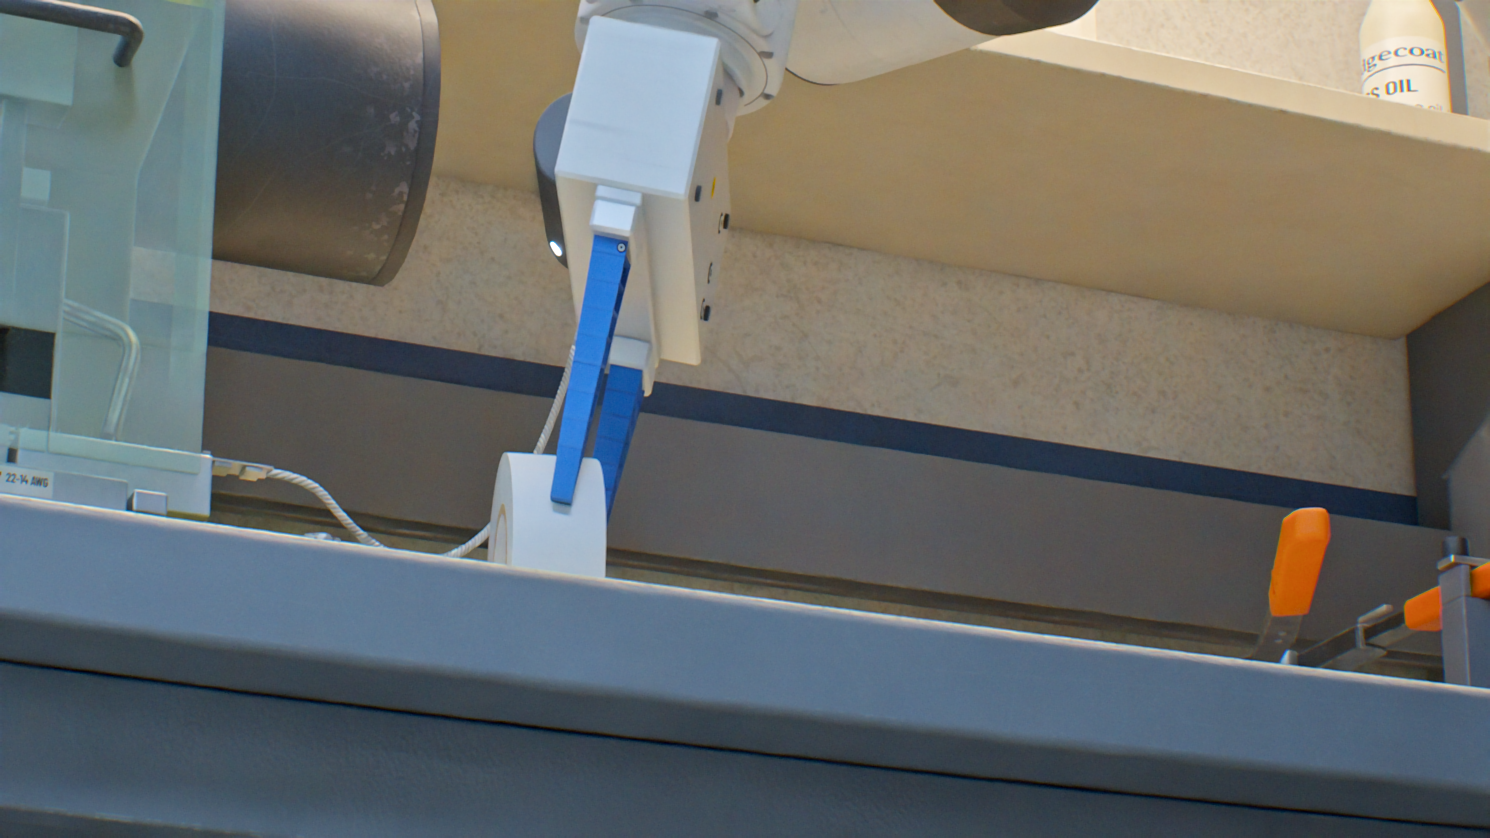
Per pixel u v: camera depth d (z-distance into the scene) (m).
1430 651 2.092
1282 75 2.290
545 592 1.136
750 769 1.191
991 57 1.868
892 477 1.992
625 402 1.370
